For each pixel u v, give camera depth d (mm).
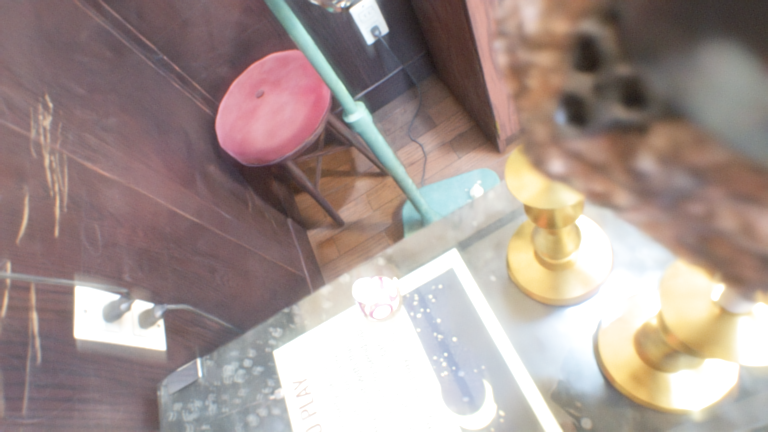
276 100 919
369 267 443
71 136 611
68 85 674
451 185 1117
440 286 403
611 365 307
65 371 425
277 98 921
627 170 51
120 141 713
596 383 322
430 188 1140
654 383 291
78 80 704
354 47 1173
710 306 176
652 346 263
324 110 923
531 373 342
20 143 530
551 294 342
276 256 1018
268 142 897
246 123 932
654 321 266
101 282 521
